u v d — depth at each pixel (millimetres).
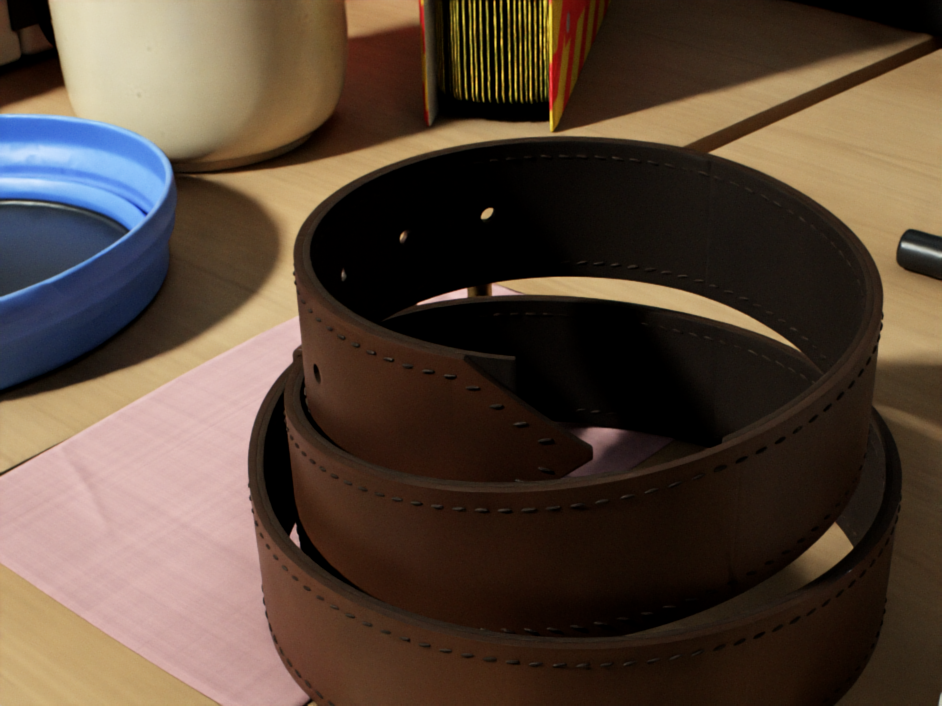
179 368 500
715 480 320
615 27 766
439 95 671
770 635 340
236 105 598
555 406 463
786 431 323
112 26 577
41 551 422
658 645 329
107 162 587
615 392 459
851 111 675
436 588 338
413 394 323
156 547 423
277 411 396
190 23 573
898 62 745
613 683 334
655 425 463
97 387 492
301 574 350
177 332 519
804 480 336
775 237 397
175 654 388
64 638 394
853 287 370
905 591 407
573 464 322
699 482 319
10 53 722
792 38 754
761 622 336
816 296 391
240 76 591
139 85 589
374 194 386
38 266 551
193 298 538
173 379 495
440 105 674
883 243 569
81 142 591
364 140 650
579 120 665
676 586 333
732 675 341
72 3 580
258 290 542
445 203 404
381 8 796
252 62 590
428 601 341
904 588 408
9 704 374
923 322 521
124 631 395
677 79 706
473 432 322
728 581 338
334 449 342
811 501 341
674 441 463
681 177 405
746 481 324
